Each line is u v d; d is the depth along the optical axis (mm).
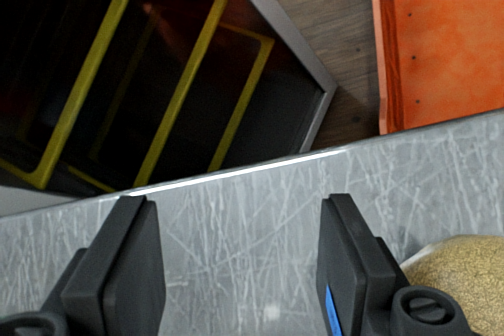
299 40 902
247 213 172
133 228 86
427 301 75
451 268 109
